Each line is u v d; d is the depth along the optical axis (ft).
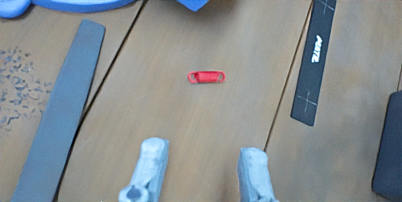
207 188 0.819
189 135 0.818
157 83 0.801
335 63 1.084
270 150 0.919
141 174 0.501
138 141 0.760
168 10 0.842
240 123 0.889
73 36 0.729
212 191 0.824
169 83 0.815
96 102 0.732
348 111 1.078
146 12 0.815
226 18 0.918
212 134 0.847
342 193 1.015
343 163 1.032
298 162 0.957
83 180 0.697
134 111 0.766
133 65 0.781
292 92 0.984
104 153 0.723
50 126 0.660
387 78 1.192
